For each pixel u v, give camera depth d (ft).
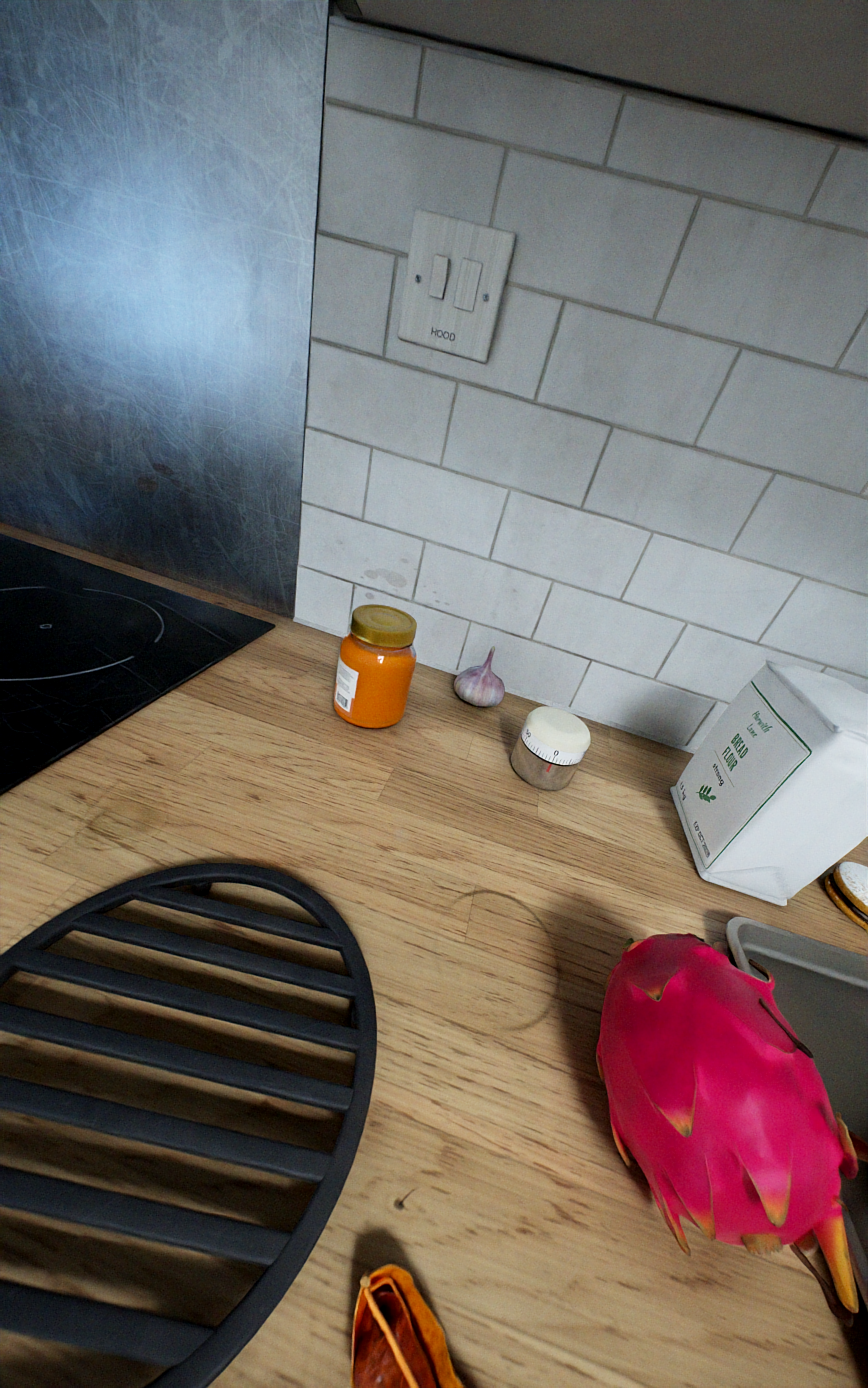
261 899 0.842
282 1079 0.592
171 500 1.702
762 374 1.158
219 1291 0.478
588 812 1.283
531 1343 0.499
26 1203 0.462
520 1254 0.552
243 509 1.655
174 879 0.778
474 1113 0.655
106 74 1.154
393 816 1.092
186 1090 0.601
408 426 1.399
